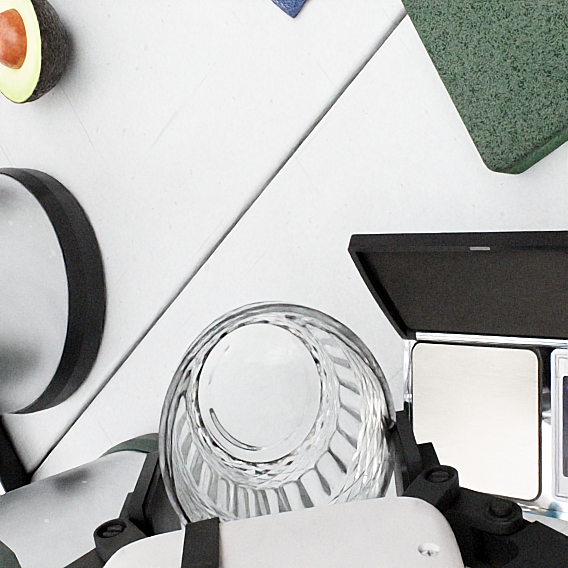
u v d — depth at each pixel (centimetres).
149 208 49.7
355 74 42.1
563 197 36.3
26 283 46.8
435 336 38.6
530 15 33.5
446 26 35.5
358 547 19.7
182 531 22.4
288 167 44.1
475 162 38.4
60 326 49.3
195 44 47.0
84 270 50.3
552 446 36.4
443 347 38.9
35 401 51.9
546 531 22.0
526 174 37.1
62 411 55.1
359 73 41.5
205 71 46.7
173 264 48.9
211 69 46.5
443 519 21.0
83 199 52.7
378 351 41.8
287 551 19.9
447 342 38.9
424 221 40.0
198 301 48.1
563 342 35.4
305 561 19.3
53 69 49.1
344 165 42.2
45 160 54.4
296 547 20.0
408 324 39.0
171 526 27.9
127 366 51.6
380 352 41.8
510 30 34.0
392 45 40.3
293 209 44.1
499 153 34.6
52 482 41.9
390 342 41.4
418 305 37.1
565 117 33.0
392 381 41.5
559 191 36.4
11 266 46.1
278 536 20.8
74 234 50.5
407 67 40.0
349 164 42.0
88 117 52.0
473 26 34.8
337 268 42.8
